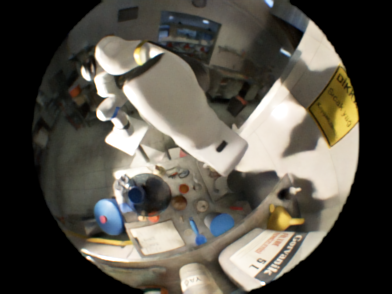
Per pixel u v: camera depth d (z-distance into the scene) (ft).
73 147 3.186
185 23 13.477
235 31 4.282
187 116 0.346
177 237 1.203
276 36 4.053
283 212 0.522
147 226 1.209
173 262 0.278
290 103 0.867
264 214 0.601
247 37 4.783
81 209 1.632
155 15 2.241
